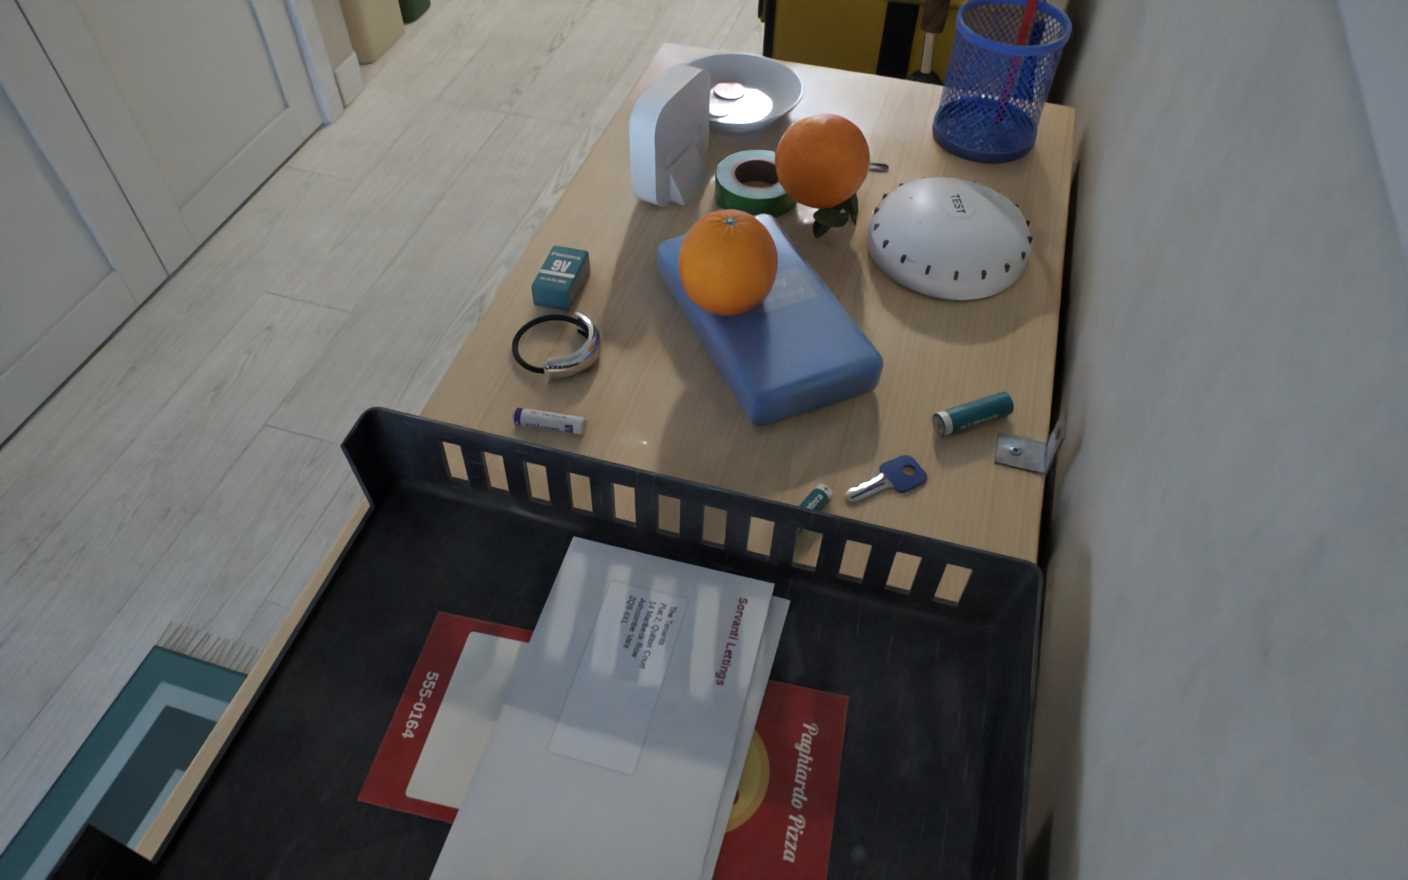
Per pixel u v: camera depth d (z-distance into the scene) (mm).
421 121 2215
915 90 808
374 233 1948
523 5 2580
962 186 659
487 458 553
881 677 459
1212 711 270
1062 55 1125
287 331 1764
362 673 462
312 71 2110
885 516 525
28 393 1604
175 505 1509
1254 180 345
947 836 411
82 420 1625
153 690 1299
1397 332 221
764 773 429
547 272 632
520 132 2182
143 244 1768
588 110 2239
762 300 574
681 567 495
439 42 2453
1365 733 195
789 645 471
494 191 2037
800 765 431
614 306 636
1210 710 271
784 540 470
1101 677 381
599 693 451
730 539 483
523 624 479
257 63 1954
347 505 1507
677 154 692
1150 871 285
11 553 1451
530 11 2558
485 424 570
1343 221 264
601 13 2547
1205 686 279
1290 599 240
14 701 1296
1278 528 257
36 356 1602
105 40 1595
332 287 1842
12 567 1435
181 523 1486
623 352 608
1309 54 322
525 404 580
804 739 439
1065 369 624
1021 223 647
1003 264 626
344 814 419
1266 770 231
